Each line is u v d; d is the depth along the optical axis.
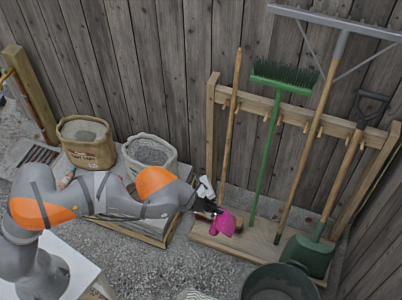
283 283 2.437
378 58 1.704
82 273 1.935
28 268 1.588
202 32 1.944
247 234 2.703
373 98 1.728
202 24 1.908
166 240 2.598
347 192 2.458
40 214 1.254
